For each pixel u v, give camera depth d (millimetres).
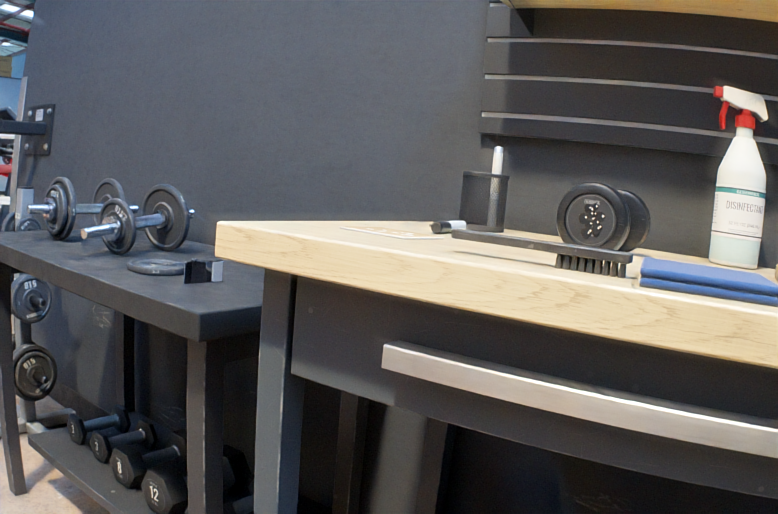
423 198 1317
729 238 860
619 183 1091
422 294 609
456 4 1252
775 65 892
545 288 541
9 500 1467
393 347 660
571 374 585
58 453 1474
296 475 828
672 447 528
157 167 1805
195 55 1701
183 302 933
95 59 2015
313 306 755
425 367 639
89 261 1198
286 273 769
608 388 562
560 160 1152
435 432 1231
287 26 1507
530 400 577
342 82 1420
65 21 2163
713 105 965
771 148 910
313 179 1475
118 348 1831
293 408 805
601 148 1106
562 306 533
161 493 1263
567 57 1111
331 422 1476
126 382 1837
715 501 989
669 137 1015
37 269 1174
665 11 995
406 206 1340
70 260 1183
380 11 1356
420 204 1322
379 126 1369
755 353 439
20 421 1910
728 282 482
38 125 2187
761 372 481
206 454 974
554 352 594
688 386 520
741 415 486
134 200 1876
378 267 636
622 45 1050
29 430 1903
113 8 1956
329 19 1434
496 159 1066
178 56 1745
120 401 1847
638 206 855
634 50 1038
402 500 1374
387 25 1347
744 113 859
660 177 1047
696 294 495
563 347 589
